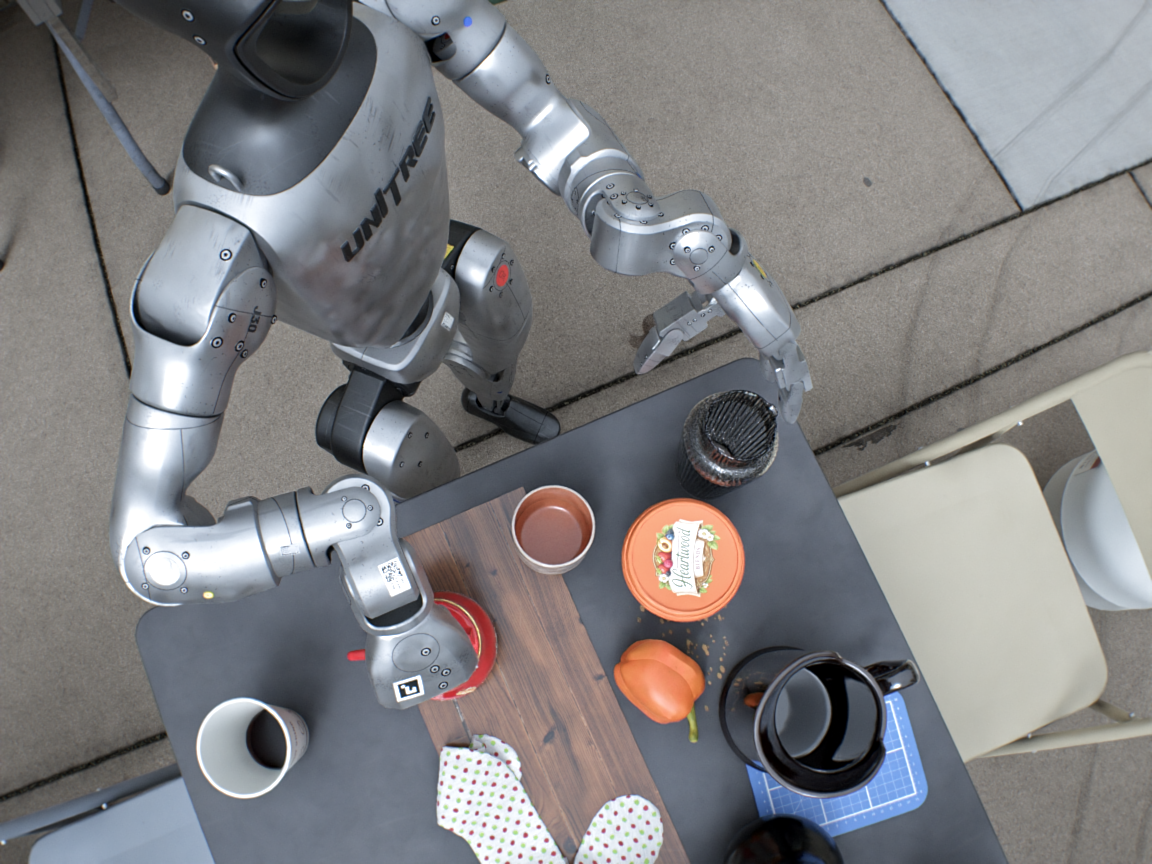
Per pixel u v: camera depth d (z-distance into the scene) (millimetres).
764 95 1850
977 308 1725
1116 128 1857
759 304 645
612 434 912
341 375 1669
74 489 1601
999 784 1480
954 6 1936
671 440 911
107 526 1584
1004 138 1837
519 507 813
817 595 871
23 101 1840
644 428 914
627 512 891
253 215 519
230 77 480
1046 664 1117
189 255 513
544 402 1660
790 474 904
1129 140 1849
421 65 587
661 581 762
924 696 845
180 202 529
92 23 1899
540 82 665
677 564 766
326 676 843
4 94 1846
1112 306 1734
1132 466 959
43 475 1607
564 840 805
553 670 848
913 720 838
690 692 781
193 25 382
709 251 612
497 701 839
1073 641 1123
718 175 1794
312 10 474
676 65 1867
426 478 988
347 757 823
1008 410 1078
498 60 633
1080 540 1361
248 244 522
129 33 1888
